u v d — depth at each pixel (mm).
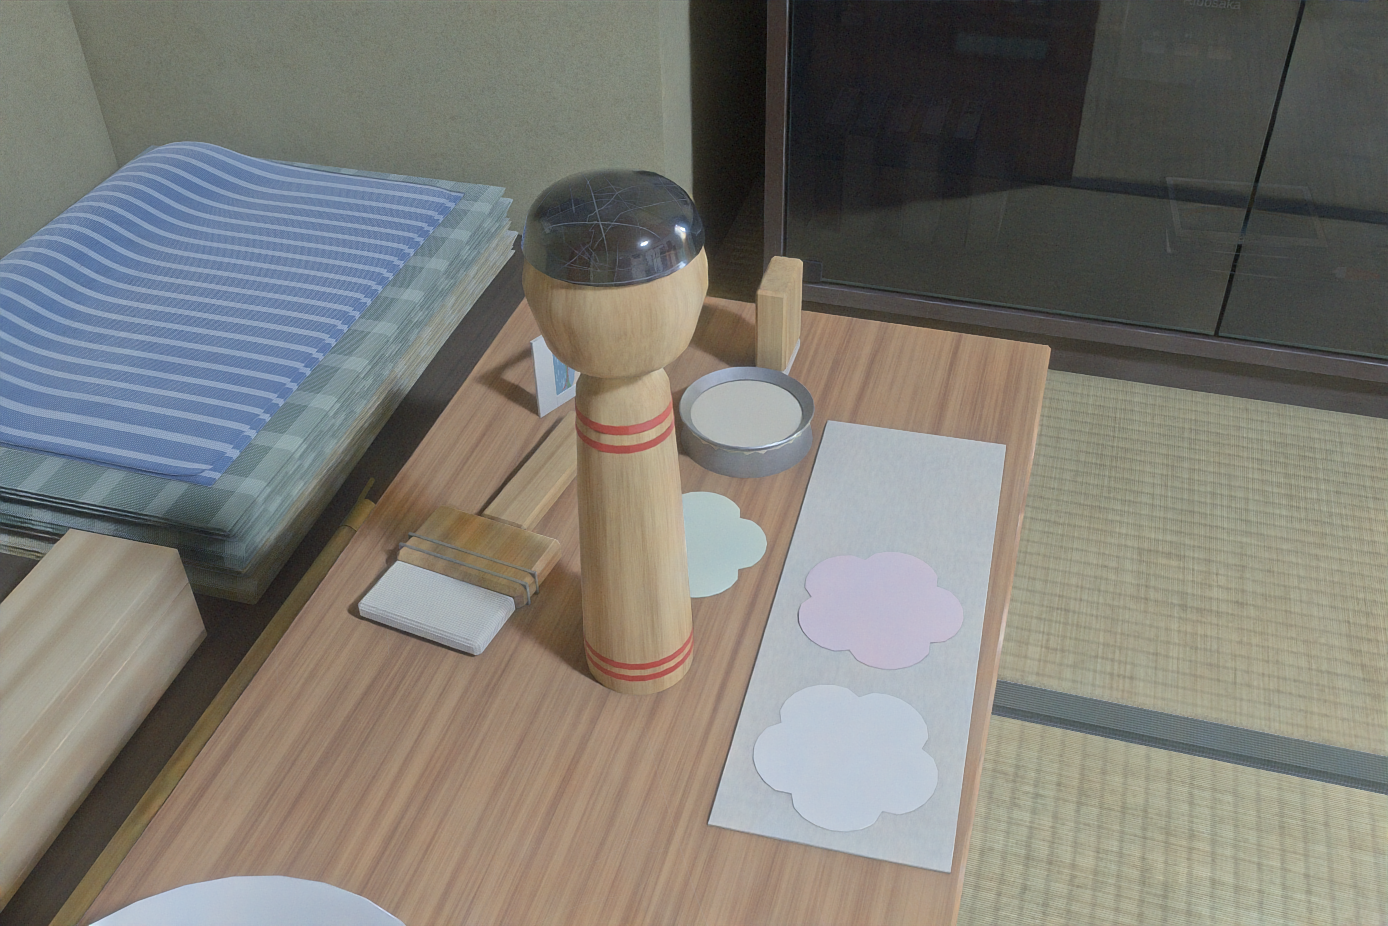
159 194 1242
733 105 1488
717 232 1512
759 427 741
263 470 971
